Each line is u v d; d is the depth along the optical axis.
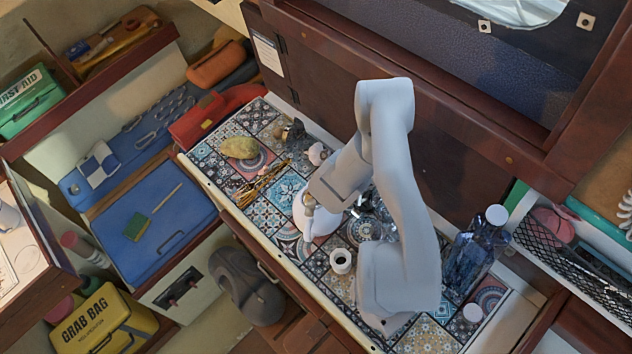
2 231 1.015
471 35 0.544
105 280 1.746
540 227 0.617
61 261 1.048
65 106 1.315
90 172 1.541
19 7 1.326
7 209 1.047
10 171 1.219
